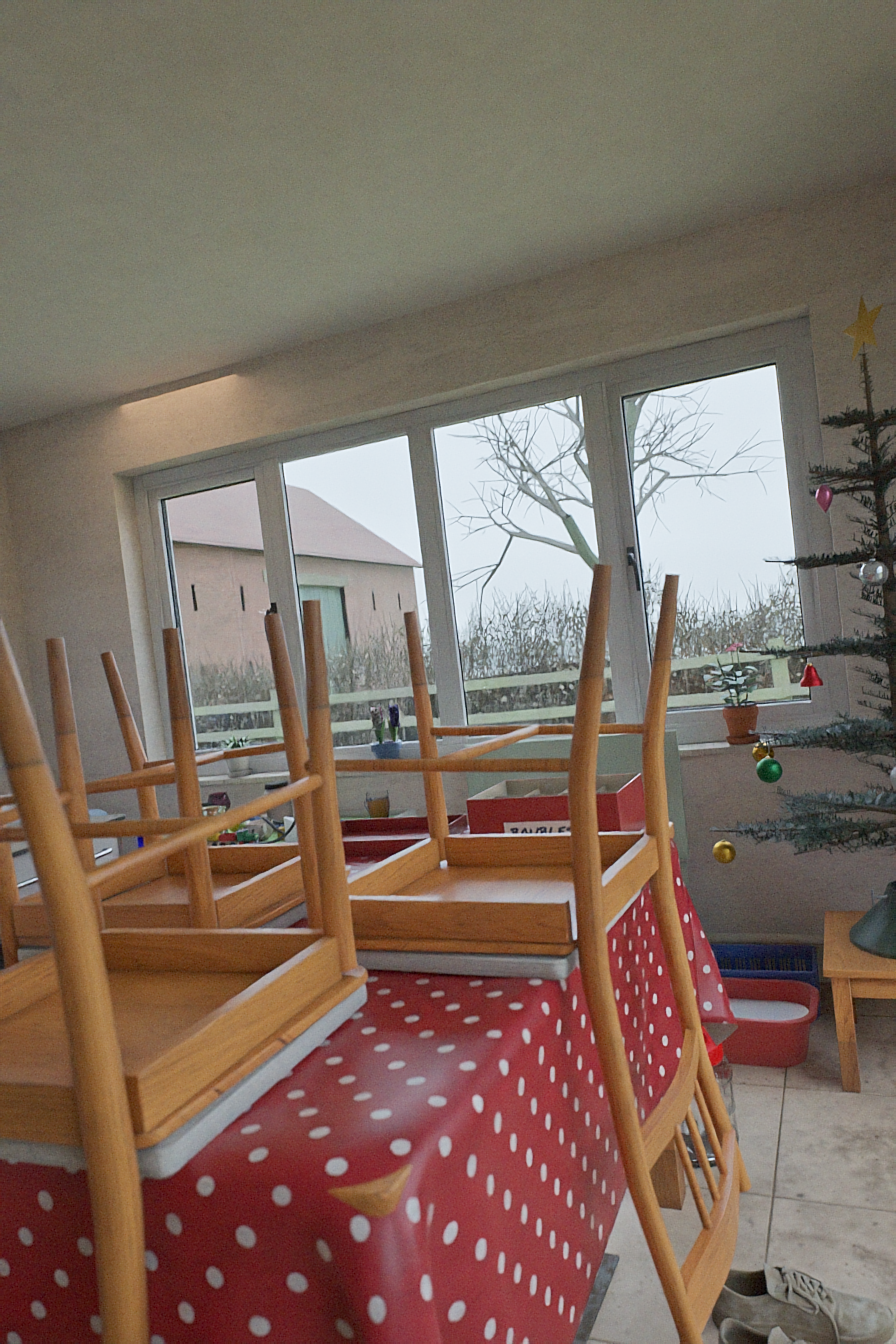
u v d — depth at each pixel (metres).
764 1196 1.807
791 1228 1.703
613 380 3.064
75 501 3.877
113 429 3.768
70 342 3.118
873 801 2.441
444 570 3.357
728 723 2.903
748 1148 1.977
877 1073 2.230
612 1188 1.169
